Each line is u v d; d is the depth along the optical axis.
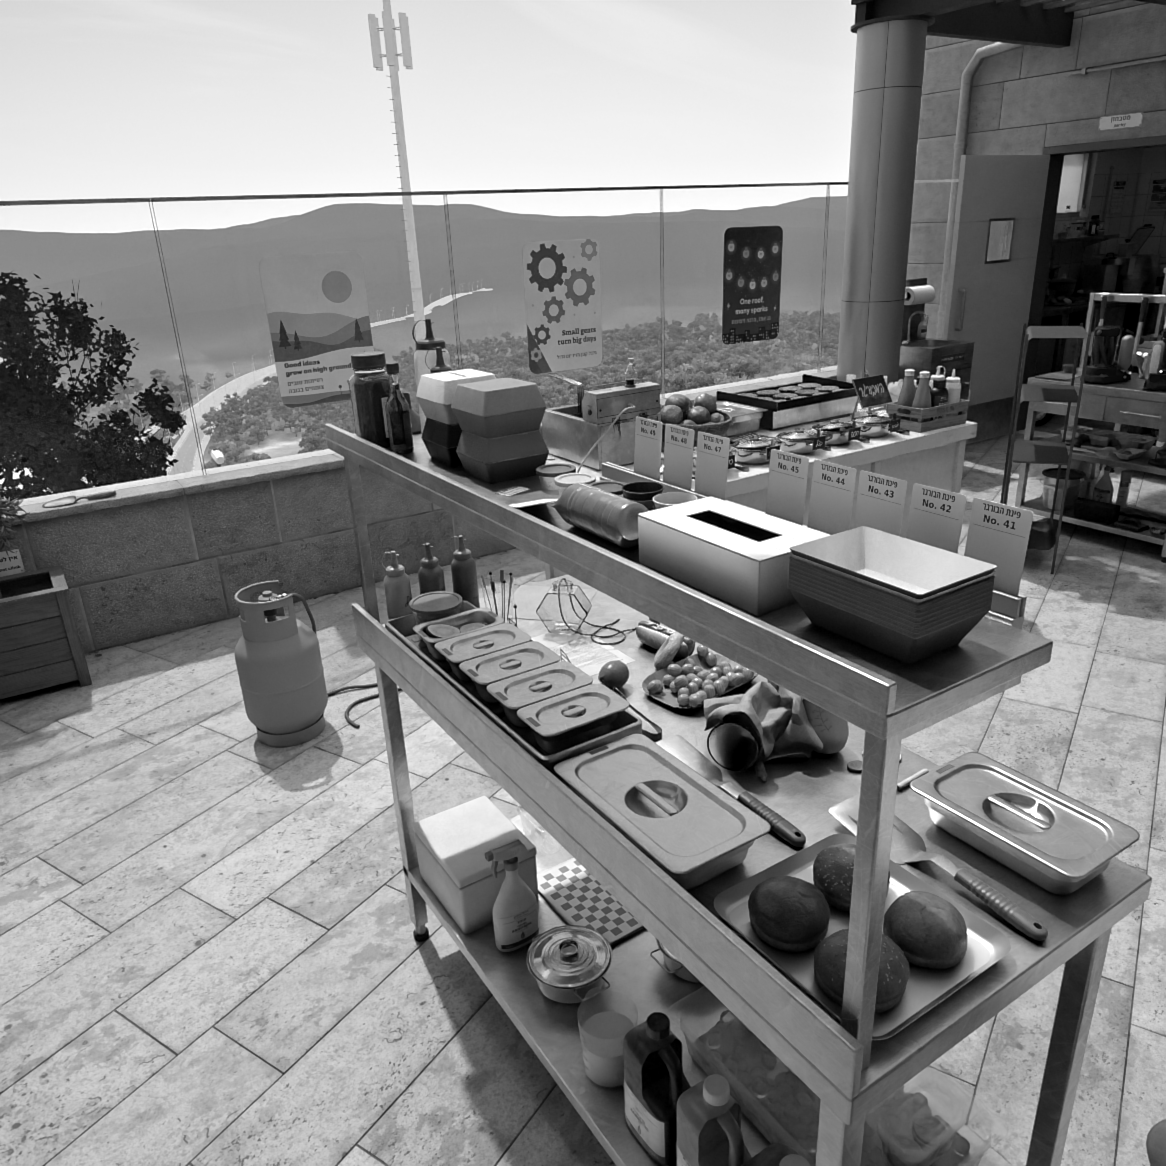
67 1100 2.029
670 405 3.886
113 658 4.191
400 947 2.419
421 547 5.041
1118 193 9.101
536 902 2.069
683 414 3.970
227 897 2.633
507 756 1.527
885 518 1.072
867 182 5.614
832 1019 0.967
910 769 1.513
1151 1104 1.908
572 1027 1.861
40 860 2.829
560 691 1.613
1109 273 8.793
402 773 2.248
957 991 1.081
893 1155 1.507
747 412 4.175
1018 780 1.361
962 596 0.855
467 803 2.332
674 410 3.867
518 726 1.624
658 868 1.203
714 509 1.147
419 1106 1.977
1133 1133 1.850
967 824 1.297
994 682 0.868
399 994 2.270
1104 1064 2.001
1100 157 8.788
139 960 2.416
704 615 0.971
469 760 3.256
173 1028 2.202
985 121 7.155
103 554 4.169
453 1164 1.851
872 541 0.990
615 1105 1.693
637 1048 1.555
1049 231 7.077
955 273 6.566
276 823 2.961
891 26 5.276
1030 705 3.445
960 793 1.346
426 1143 1.896
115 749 3.433
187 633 4.422
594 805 1.350
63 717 3.686
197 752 3.388
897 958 1.062
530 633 2.084
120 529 4.179
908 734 0.863
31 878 2.750
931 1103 1.669
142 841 2.897
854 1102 0.959
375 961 2.376
